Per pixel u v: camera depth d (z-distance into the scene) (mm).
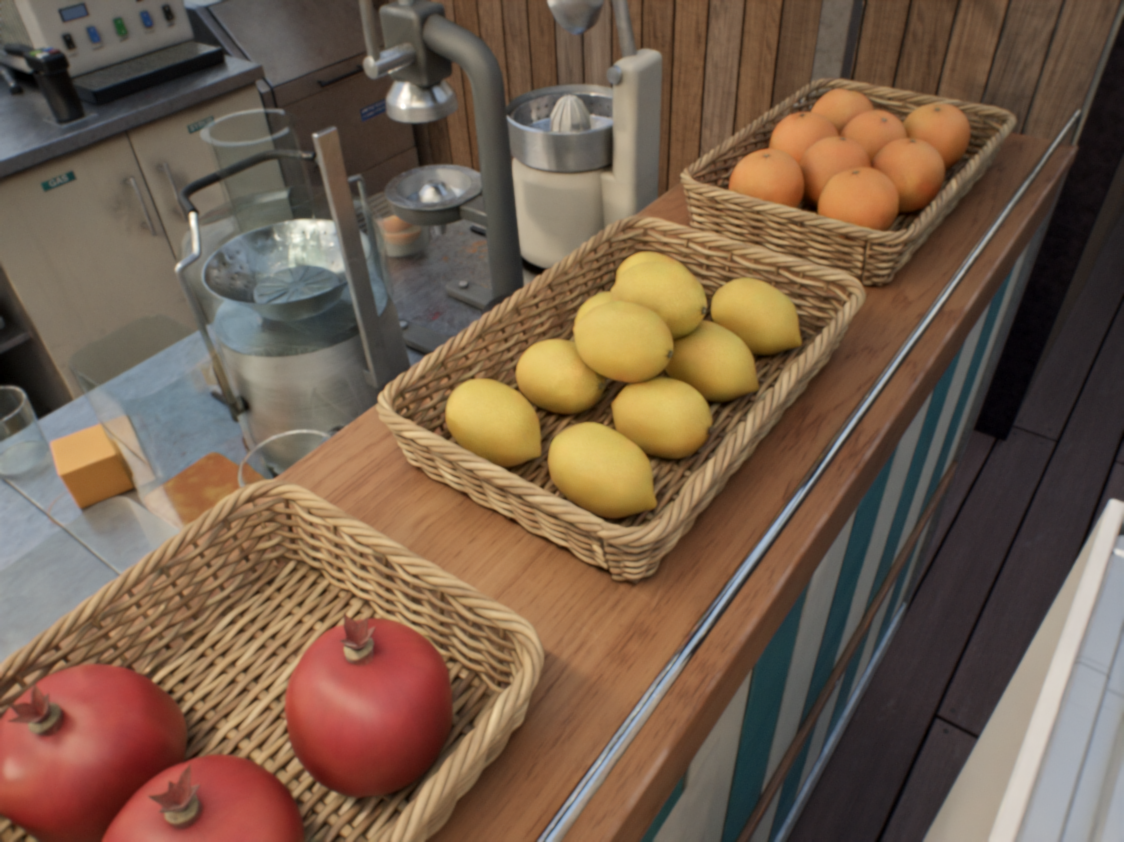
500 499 567
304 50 2543
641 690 490
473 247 1438
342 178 790
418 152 3121
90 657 484
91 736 396
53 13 2030
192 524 521
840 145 861
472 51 940
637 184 1235
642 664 503
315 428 946
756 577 548
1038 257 1989
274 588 550
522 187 1294
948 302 777
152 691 429
